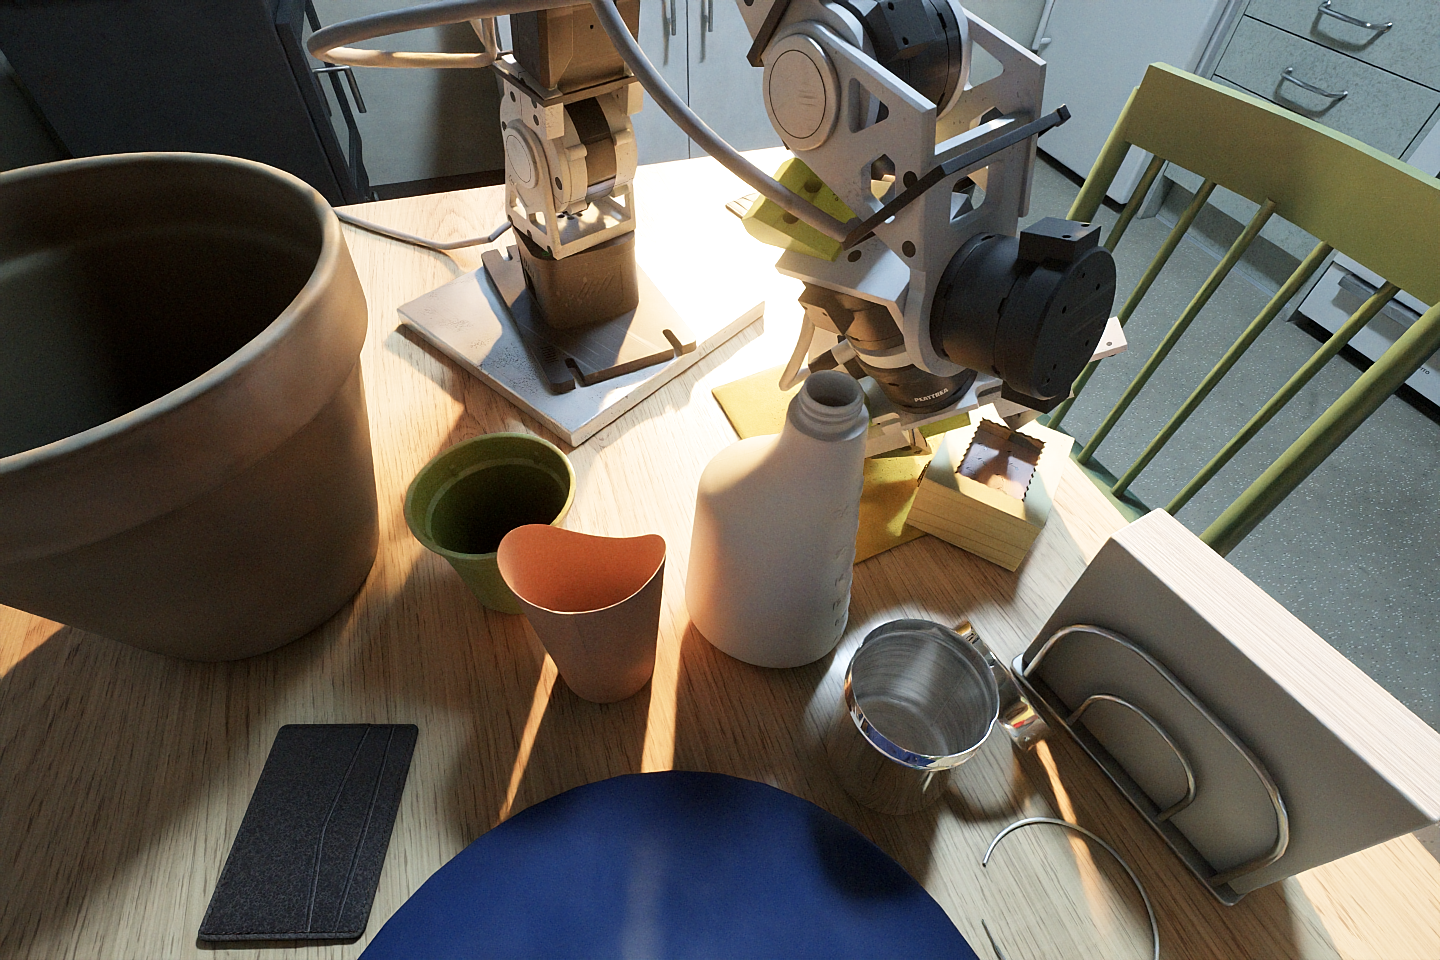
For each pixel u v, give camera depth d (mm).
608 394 554
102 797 367
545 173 491
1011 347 273
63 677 409
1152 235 2235
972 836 365
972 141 270
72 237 389
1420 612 1340
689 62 1784
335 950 326
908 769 317
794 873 337
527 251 554
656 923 331
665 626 440
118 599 315
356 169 1640
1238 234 2073
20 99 1721
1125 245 2192
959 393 398
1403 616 1333
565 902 331
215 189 387
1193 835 357
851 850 339
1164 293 2023
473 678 415
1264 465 1584
